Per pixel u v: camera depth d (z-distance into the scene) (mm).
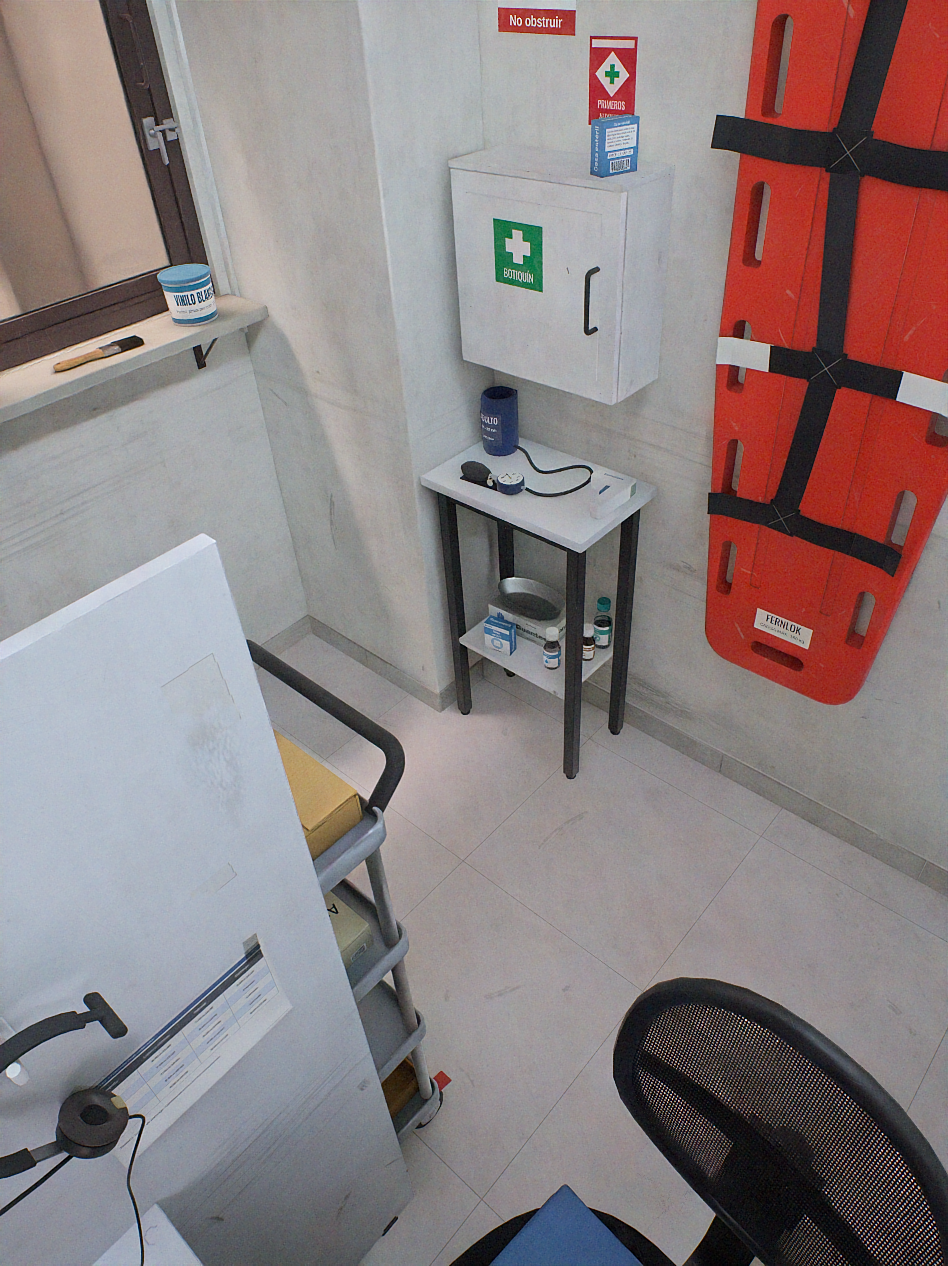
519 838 2150
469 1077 1715
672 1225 1499
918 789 1863
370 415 1999
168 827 709
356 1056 1142
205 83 1786
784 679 1823
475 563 2341
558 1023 1788
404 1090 1502
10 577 1977
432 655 2376
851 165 1239
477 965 1898
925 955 1851
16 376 1775
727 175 1462
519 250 1635
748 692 2058
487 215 1645
